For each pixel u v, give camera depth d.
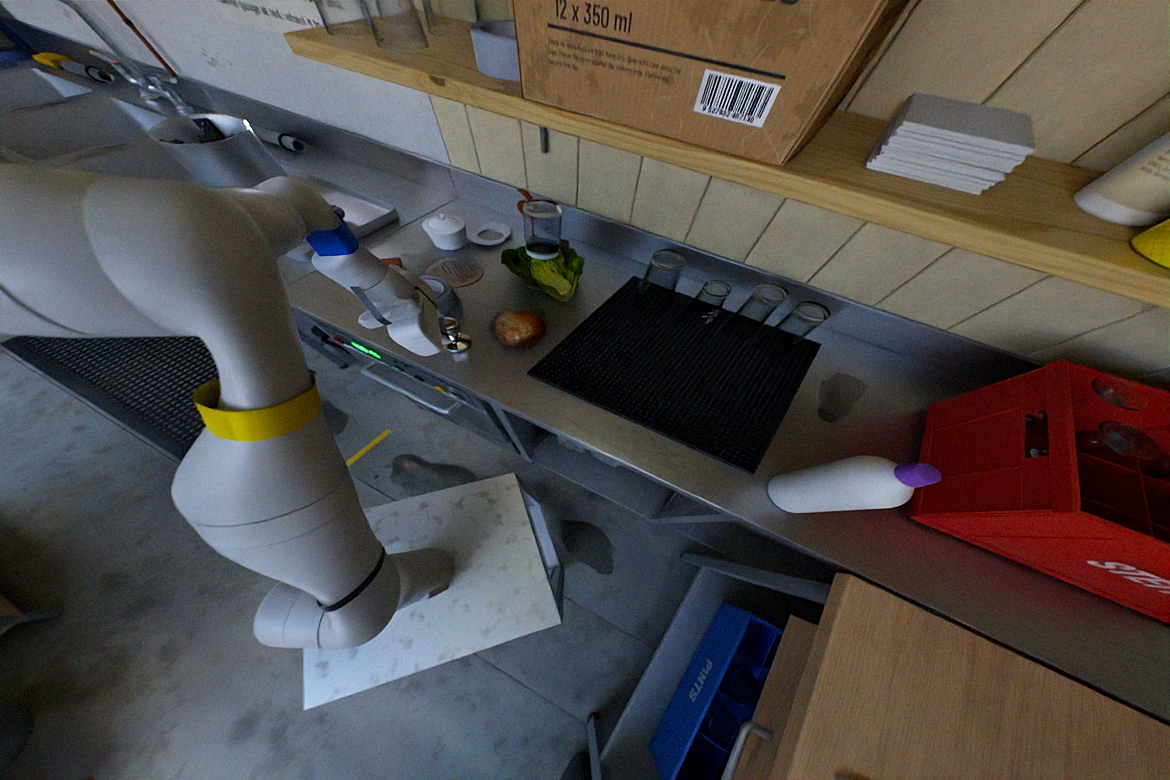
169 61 1.092
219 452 0.207
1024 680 0.476
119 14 0.972
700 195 0.696
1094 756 0.438
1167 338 0.553
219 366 0.183
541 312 0.788
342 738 1.005
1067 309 0.580
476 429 1.269
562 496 1.411
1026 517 0.433
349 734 1.010
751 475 0.610
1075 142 0.428
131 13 0.984
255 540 0.238
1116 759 0.438
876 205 0.369
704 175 0.659
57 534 1.234
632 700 0.901
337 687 0.535
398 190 1.013
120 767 0.949
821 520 0.576
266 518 0.233
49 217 0.132
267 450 0.213
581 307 0.804
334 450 0.266
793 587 0.654
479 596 0.610
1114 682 0.481
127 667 1.058
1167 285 0.320
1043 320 0.610
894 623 0.503
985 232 0.347
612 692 1.095
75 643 1.081
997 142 0.341
